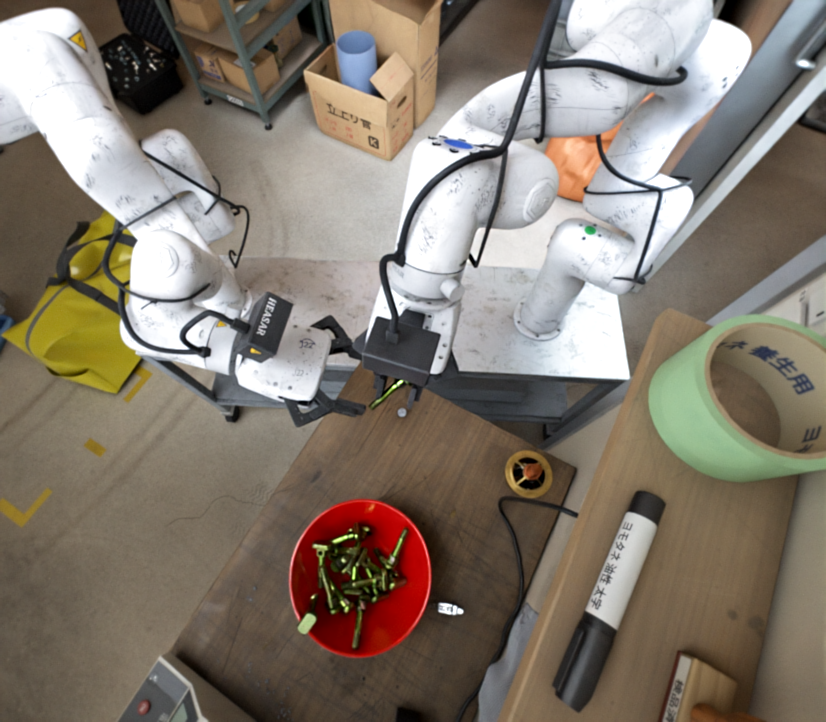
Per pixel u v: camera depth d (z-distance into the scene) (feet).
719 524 0.834
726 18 7.414
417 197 1.142
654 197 2.091
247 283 3.541
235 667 2.056
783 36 3.208
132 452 4.976
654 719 0.718
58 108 1.487
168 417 5.134
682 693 0.694
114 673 4.126
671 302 5.593
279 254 6.046
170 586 4.414
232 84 6.867
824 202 6.181
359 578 2.118
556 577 0.838
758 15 4.339
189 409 5.168
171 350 1.566
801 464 0.717
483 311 3.384
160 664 1.953
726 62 1.604
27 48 1.464
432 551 2.237
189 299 1.618
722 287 5.664
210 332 1.623
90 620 4.308
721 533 0.828
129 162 1.616
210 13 6.005
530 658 0.762
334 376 4.160
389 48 6.005
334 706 1.987
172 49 7.040
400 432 2.491
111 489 4.815
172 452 4.965
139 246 1.525
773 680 0.726
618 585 0.748
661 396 0.887
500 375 3.233
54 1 8.662
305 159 6.763
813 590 0.738
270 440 4.995
